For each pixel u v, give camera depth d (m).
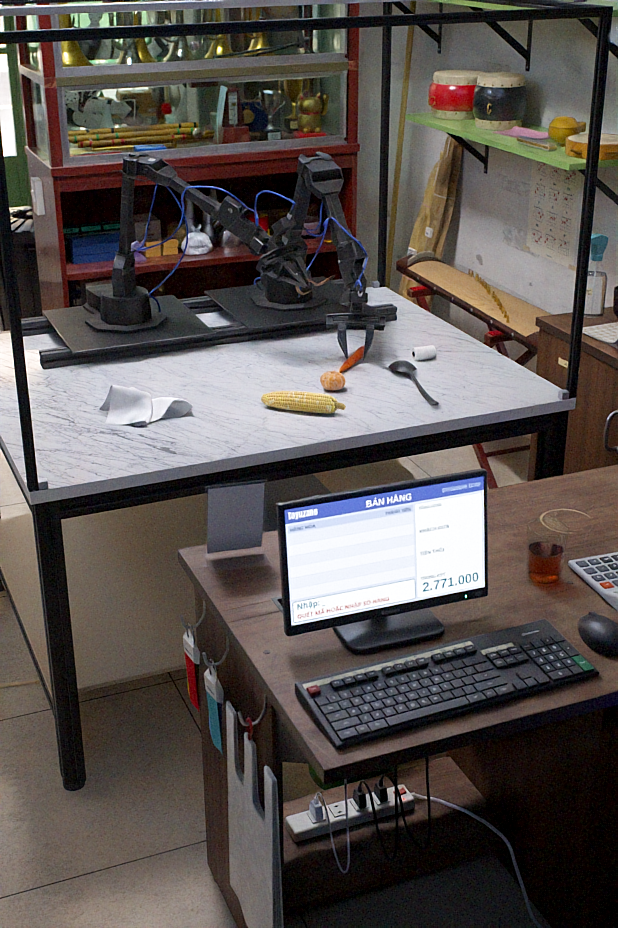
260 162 4.345
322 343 3.244
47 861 2.555
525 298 4.441
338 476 3.725
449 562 1.967
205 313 3.495
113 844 2.600
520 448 4.258
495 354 3.153
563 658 1.865
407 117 4.427
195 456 2.577
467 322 4.873
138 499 2.536
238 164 4.317
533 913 2.412
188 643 2.212
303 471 2.667
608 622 1.928
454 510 1.945
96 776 2.805
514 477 4.263
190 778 2.796
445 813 2.504
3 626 3.399
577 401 3.369
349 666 1.884
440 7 4.664
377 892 2.467
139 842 2.605
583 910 2.252
